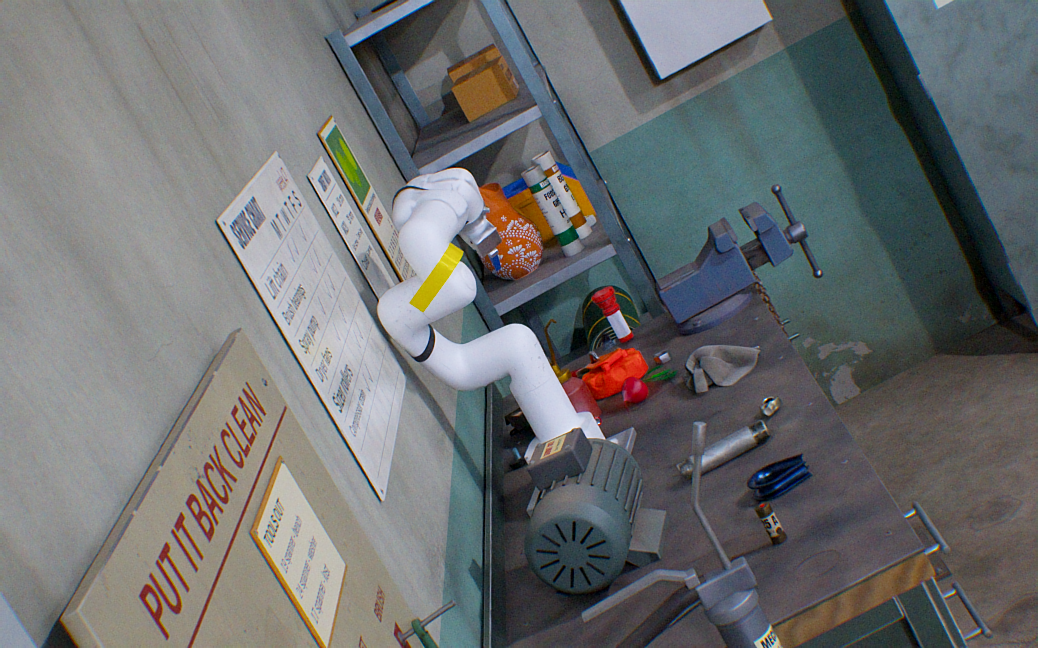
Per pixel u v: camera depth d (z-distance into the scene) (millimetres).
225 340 1970
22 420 1318
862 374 5258
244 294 2156
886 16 4619
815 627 2137
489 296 4330
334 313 2568
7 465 1253
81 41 2016
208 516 1486
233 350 1824
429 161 4153
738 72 5036
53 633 1187
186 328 1849
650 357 3436
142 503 1355
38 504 1270
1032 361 4816
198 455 1544
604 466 2548
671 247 5159
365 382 2533
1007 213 4688
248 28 3137
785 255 3406
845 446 2522
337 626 1683
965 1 4550
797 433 2666
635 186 5115
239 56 2918
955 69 4593
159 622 1266
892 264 5176
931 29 4567
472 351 2926
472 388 2951
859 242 5159
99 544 1341
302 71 3486
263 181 2556
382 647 1796
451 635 2292
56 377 1428
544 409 2920
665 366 3331
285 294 2328
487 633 2433
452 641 2280
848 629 2157
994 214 4688
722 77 5039
